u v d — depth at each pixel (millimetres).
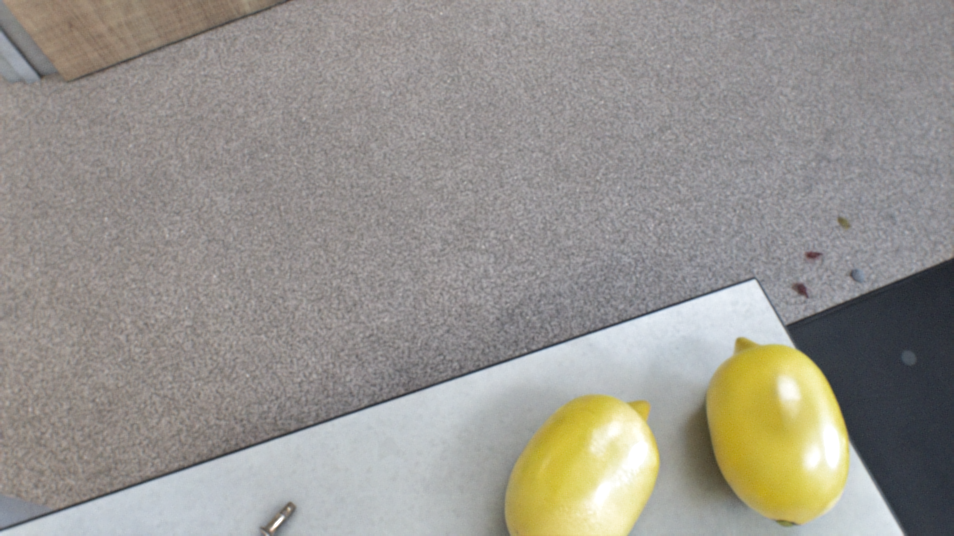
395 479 377
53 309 1255
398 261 1274
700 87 1428
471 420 390
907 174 1319
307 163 1378
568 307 1222
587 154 1364
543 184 1337
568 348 407
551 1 1549
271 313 1237
